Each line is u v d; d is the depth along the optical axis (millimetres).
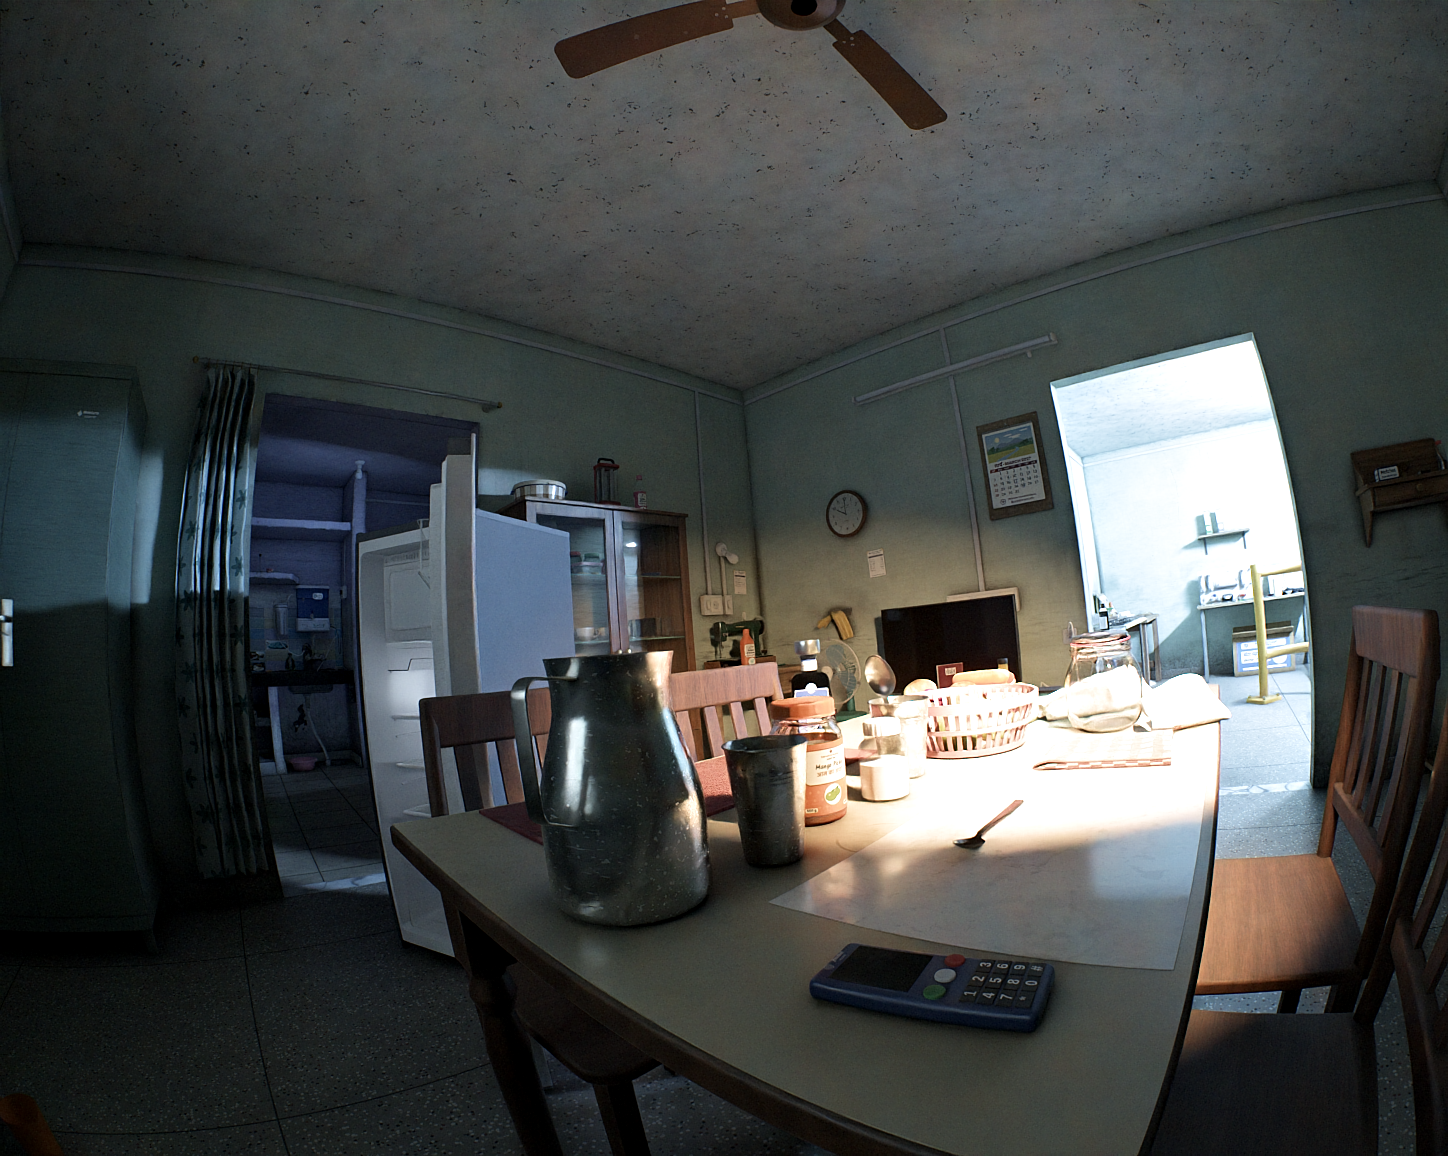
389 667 1681
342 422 3668
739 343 3449
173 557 1584
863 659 3457
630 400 3416
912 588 3261
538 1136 521
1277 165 1581
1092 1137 129
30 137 540
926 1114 166
